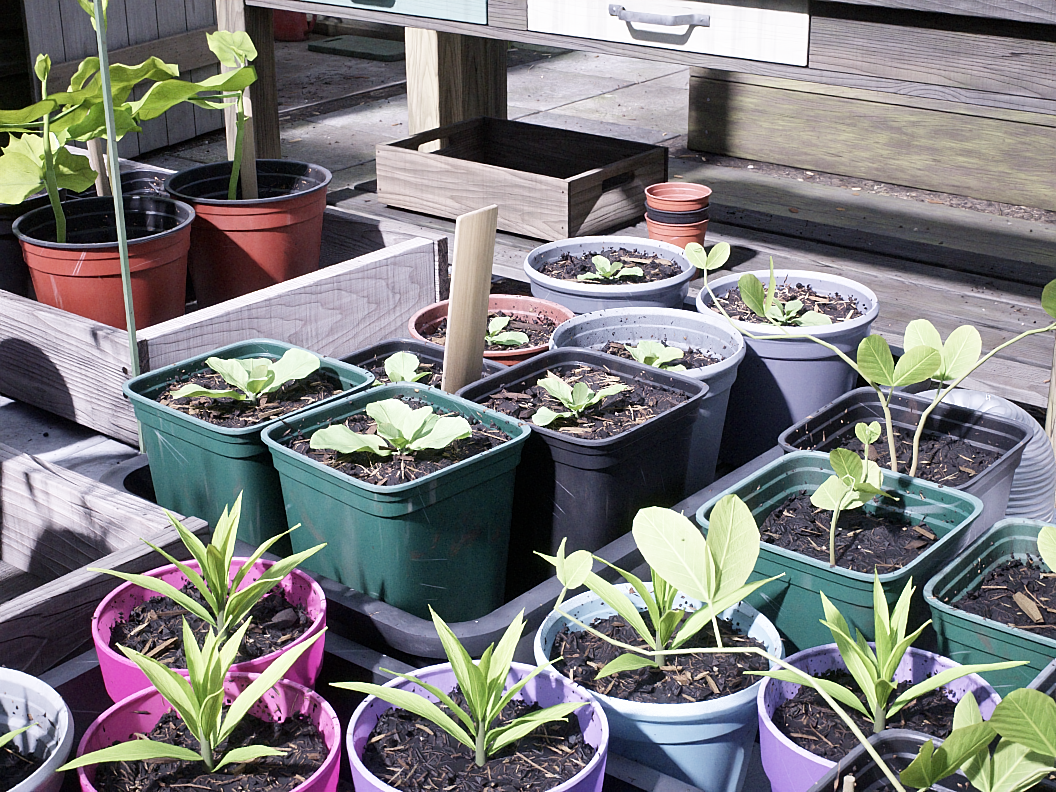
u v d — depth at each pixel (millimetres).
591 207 2878
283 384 744
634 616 595
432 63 3469
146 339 867
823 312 865
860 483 604
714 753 569
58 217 927
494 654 531
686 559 481
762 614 605
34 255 910
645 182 2991
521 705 552
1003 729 427
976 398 787
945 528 644
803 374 828
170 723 542
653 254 950
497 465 660
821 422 727
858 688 574
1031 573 642
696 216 2641
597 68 5621
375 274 991
